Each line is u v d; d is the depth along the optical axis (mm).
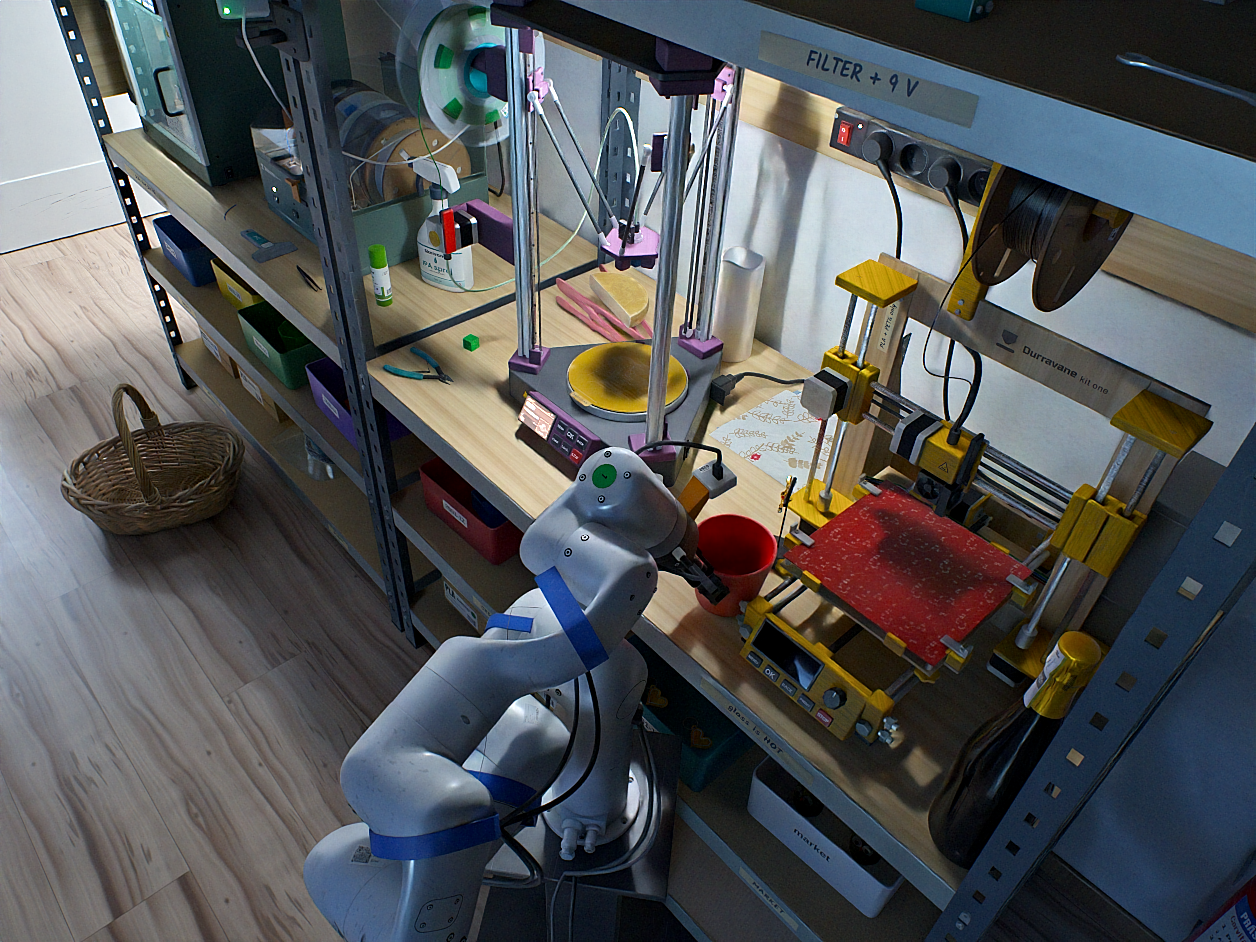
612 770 1035
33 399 2596
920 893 1210
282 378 1970
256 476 2392
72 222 3280
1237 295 1014
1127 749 1431
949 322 1009
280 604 2076
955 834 894
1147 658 624
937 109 572
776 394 1516
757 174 1501
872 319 1025
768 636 1062
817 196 1428
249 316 2049
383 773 750
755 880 1228
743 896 1374
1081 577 1021
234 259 1797
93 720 1835
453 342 1593
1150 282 1078
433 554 1651
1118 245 1087
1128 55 577
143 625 2016
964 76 551
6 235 3165
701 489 983
